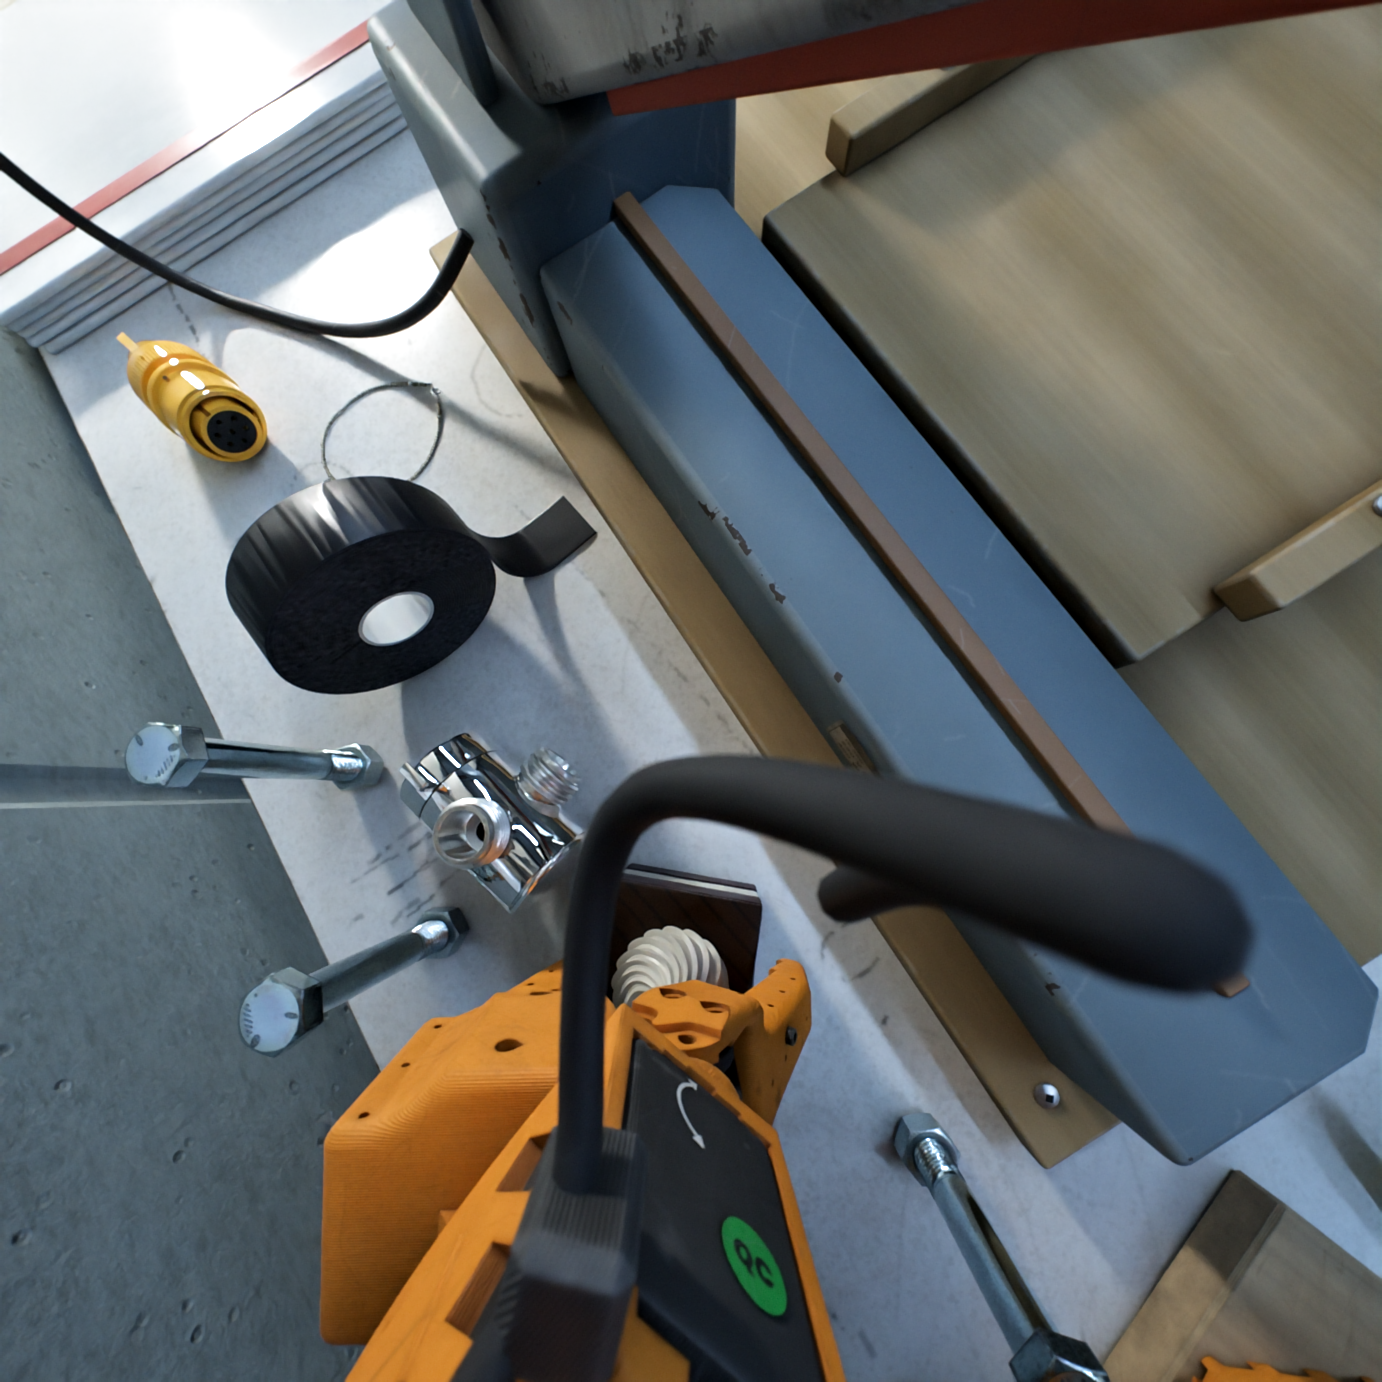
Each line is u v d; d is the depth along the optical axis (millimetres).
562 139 155
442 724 228
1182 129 170
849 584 153
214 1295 144
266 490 252
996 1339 179
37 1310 118
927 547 153
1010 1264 132
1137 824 137
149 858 195
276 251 271
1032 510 156
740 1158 62
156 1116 155
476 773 167
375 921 218
